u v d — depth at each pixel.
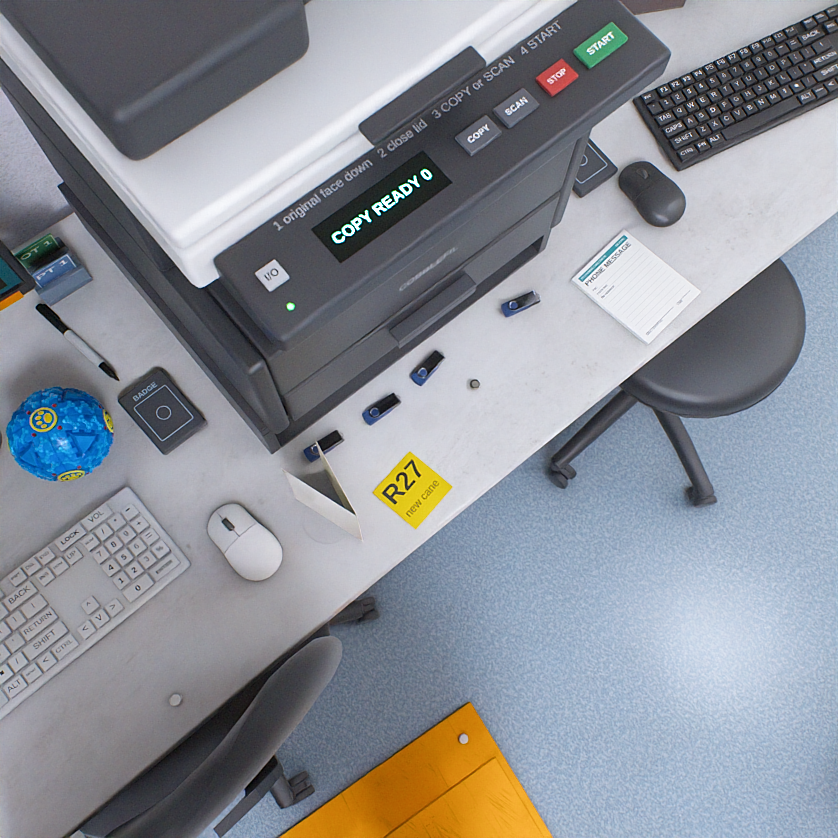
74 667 1.083
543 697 1.812
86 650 1.089
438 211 0.738
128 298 1.233
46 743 1.058
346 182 0.744
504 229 1.035
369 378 1.196
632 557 1.903
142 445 1.169
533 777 1.767
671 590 1.884
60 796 1.041
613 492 1.946
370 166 0.749
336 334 0.939
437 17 0.734
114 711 1.069
